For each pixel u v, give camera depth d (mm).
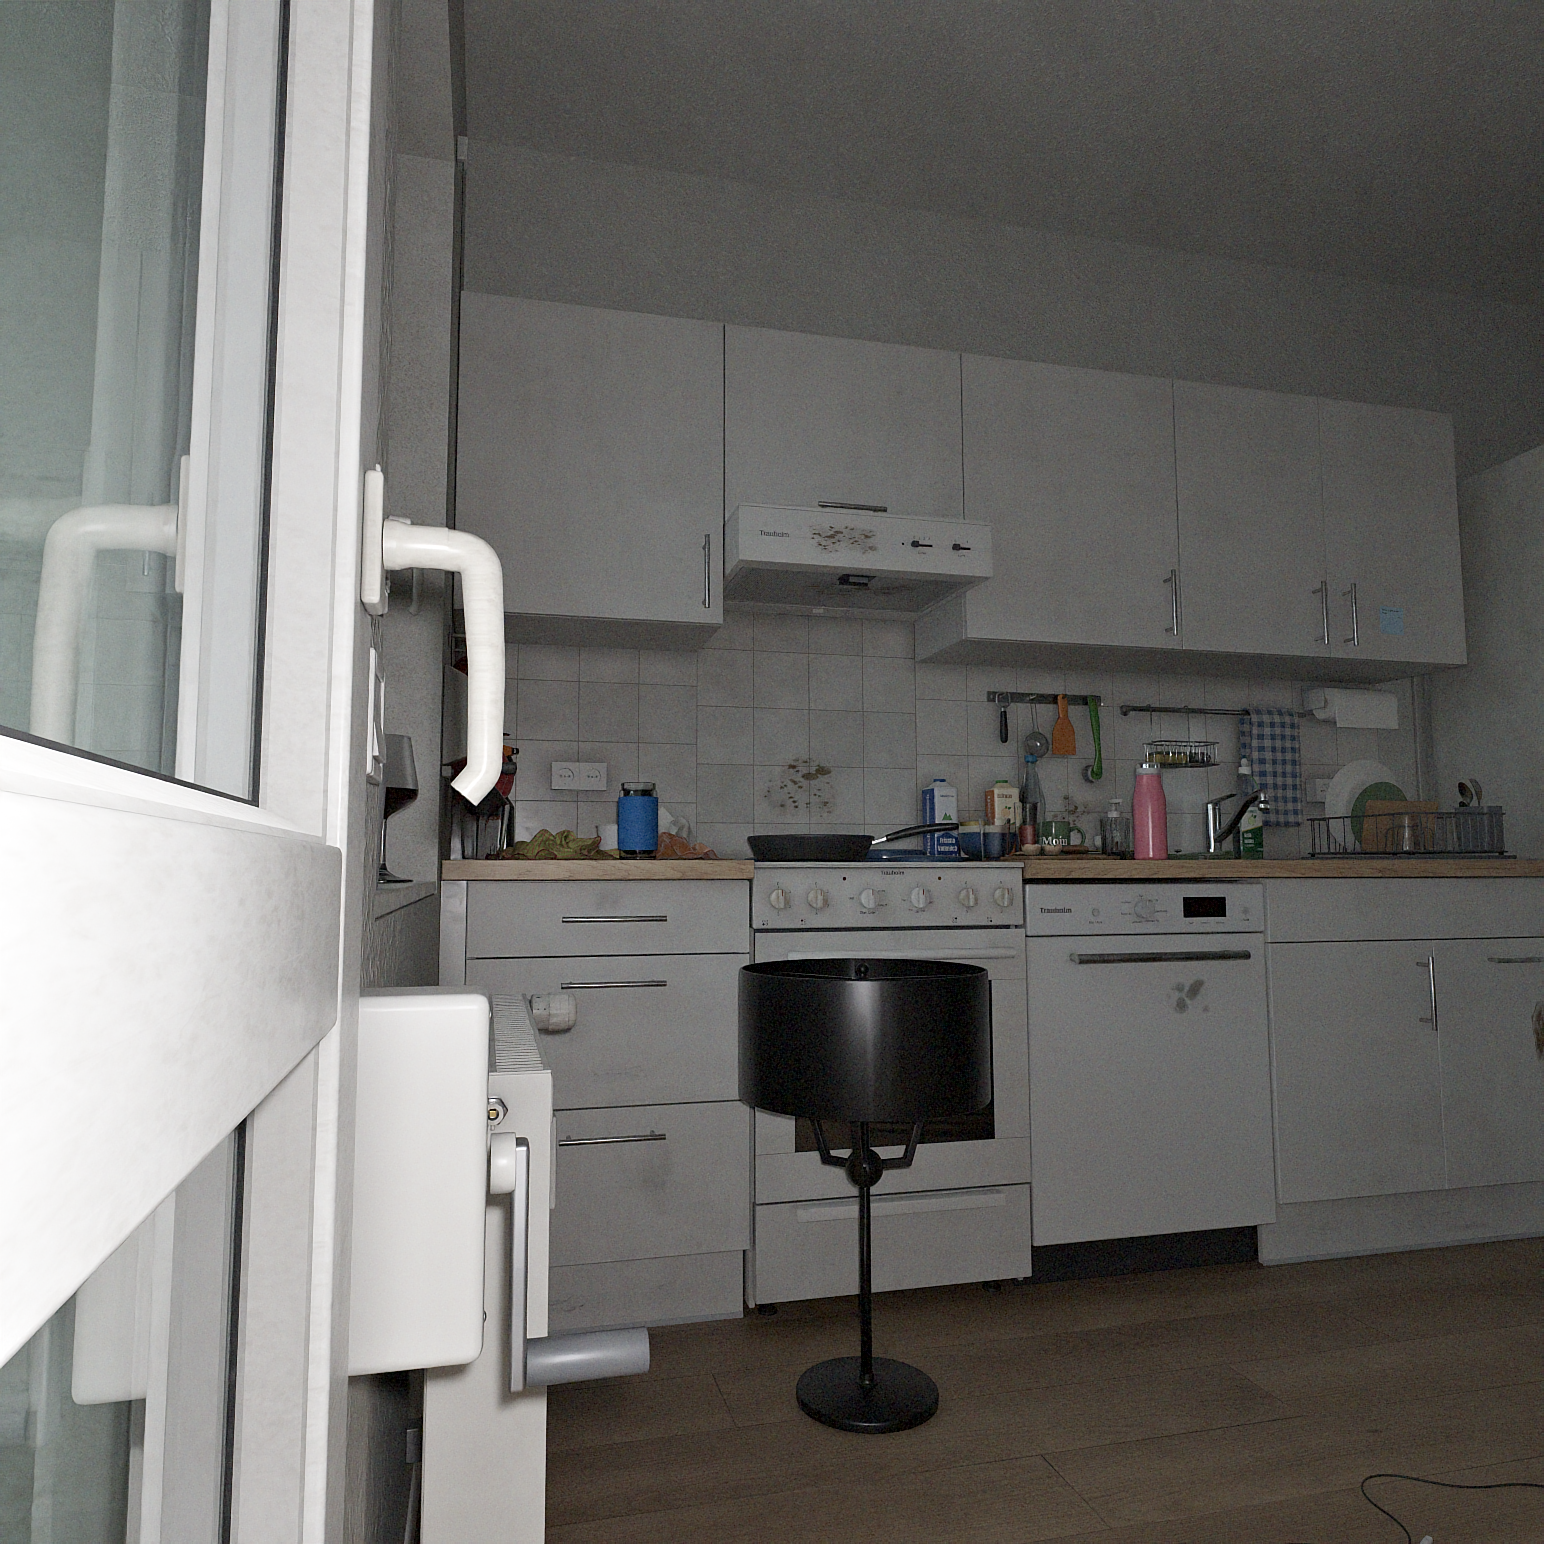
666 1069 2105
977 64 2510
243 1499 441
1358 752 3260
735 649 2811
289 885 352
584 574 2404
